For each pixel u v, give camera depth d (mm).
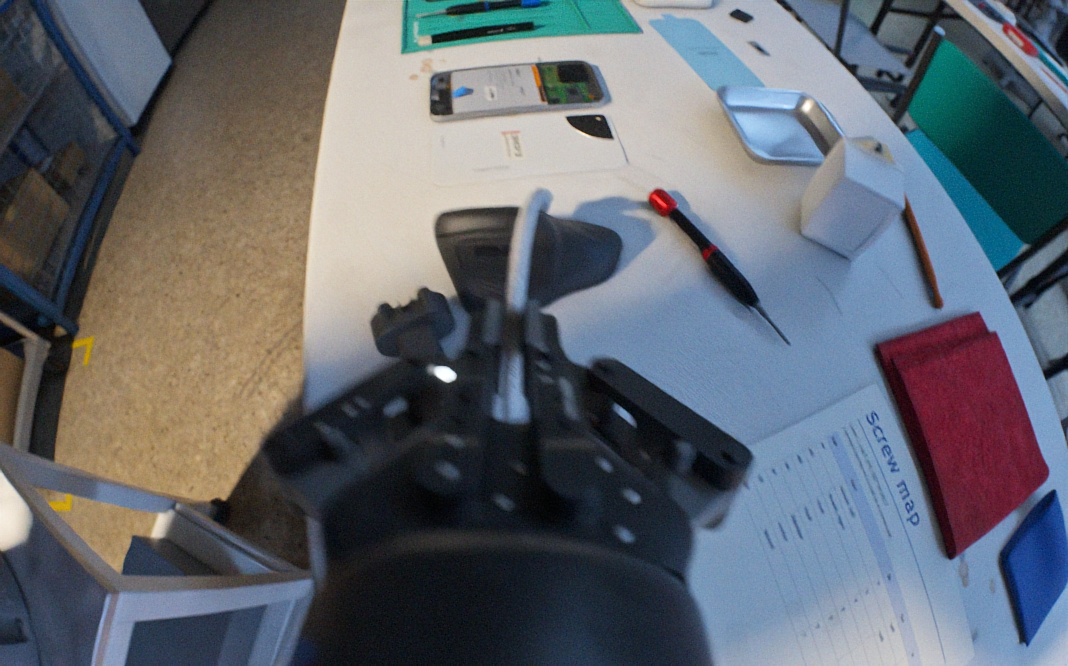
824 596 196
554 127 353
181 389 1016
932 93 531
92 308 1133
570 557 55
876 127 378
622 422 145
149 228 1276
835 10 1112
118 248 1242
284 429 106
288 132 1456
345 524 84
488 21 435
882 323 273
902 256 301
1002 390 236
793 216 315
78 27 1012
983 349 251
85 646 226
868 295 284
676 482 107
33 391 842
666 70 399
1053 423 228
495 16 444
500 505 92
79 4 981
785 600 197
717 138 353
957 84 468
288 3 2021
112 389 1009
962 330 263
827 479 226
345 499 90
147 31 1473
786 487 226
